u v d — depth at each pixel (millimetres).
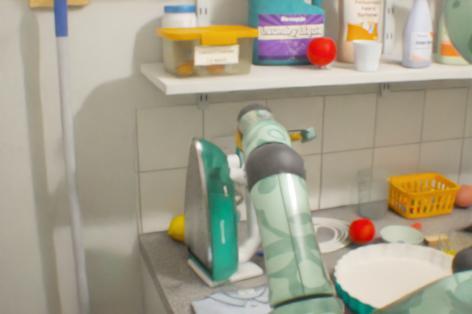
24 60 1161
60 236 1289
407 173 1565
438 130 1563
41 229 1269
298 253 584
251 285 1133
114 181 1298
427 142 1562
